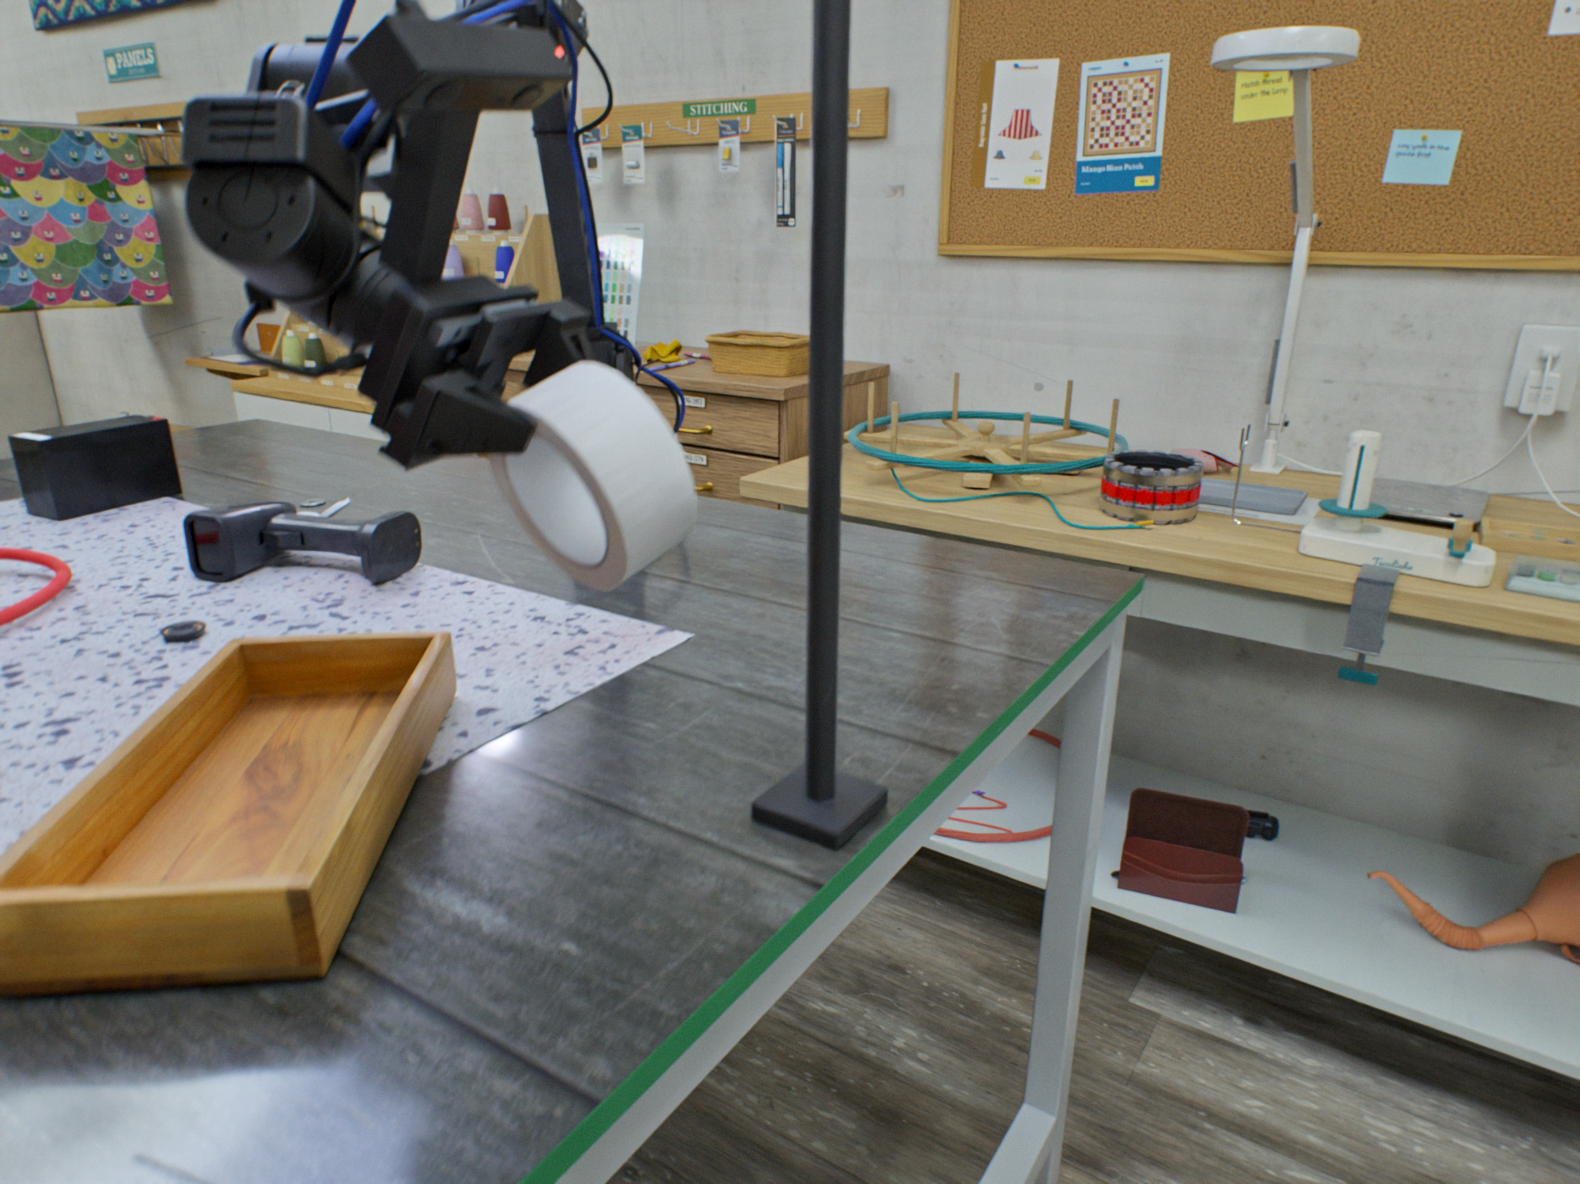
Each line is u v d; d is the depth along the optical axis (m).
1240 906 1.668
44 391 4.478
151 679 0.794
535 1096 0.422
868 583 1.010
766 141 2.230
